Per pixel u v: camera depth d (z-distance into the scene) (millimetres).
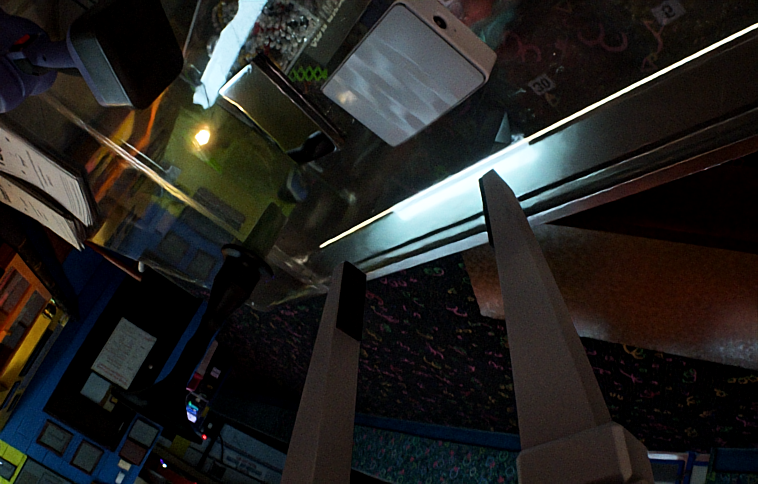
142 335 5260
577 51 1177
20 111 926
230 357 8343
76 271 3950
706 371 2189
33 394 4437
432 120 275
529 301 112
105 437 4791
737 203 1122
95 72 302
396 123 291
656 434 3225
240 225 625
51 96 534
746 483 2595
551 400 93
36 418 4395
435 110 267
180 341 5391
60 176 744
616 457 74
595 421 83
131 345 5172
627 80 1173
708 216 1214
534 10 1136
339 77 277
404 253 500
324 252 585
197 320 5546
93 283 5026
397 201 2172
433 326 3226
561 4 1085
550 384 95
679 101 224
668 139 251
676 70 214
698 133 233
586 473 76
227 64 549
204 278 961
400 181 2036
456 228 422
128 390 5043
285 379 8017
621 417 3218
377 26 235
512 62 1307
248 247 464
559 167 309
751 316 1057
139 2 297
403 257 504
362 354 4563
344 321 172
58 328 4406
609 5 1024
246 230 630
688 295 1119
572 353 97
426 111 271
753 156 1139
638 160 270
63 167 710
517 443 4735
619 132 262
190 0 1250
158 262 1013
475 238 409
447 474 5245
